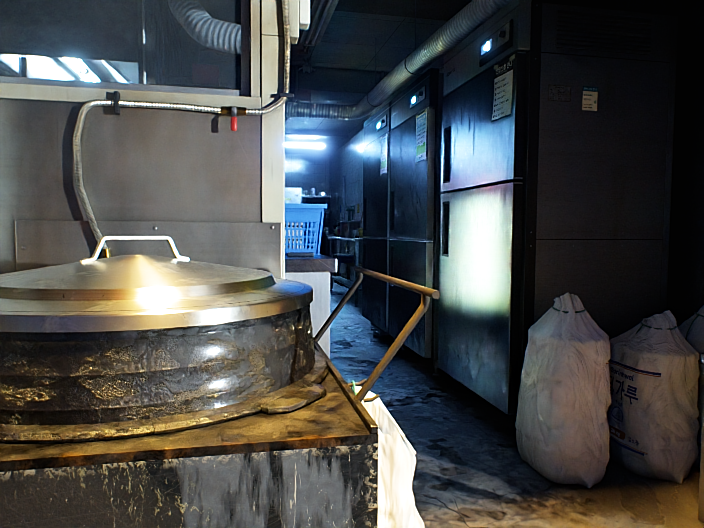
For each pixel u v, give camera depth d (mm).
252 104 1594
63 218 1515
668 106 2516
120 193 1542
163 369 813
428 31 4583
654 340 2149
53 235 1500
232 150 1598
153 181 1558
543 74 2380
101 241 1074
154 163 1556
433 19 4322
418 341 3633
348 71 5662
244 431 797
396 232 4116
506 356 2452
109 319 782
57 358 777
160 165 1559
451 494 1983
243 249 1607
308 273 1796
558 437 2038
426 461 2265
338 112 5246
